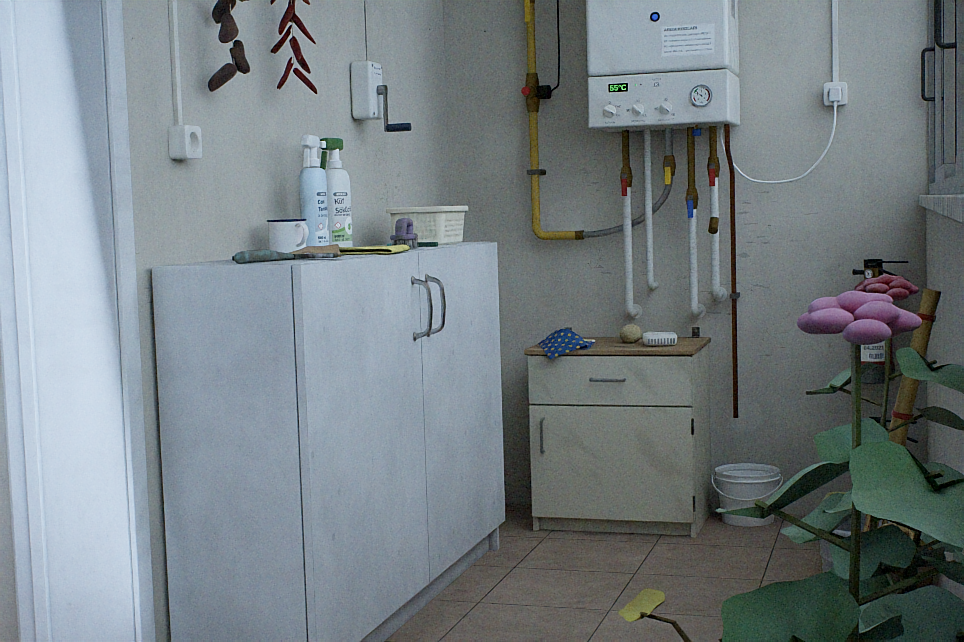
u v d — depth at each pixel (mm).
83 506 2582
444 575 3461
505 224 4353
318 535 2598
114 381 2537
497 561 3714
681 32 3831
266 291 2551
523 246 4342
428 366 3212
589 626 3117
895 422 2718
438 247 3350
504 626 3136
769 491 4011
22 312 2569
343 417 2718
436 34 4288
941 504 402
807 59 4031
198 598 2655
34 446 2588
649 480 3916
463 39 4339
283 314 2545
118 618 2581
